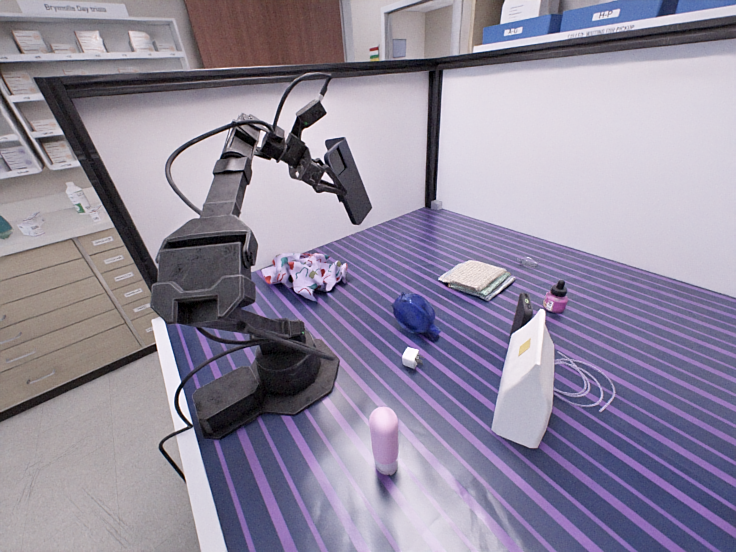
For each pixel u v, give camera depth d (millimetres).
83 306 1592
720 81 680
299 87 944
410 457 516
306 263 993
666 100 756
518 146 1080
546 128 989
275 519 456
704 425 523
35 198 1662
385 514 451
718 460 477
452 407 587
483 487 470
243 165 441
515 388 467
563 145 969
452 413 577
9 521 1222
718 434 509
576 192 988
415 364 676
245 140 498
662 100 761
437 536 425
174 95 773
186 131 817
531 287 889
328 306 886
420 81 1206
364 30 4067
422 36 7405
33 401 1676
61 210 1734
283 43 2005
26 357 1525
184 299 315
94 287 1591
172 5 1725
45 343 1551
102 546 1130
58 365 1621
